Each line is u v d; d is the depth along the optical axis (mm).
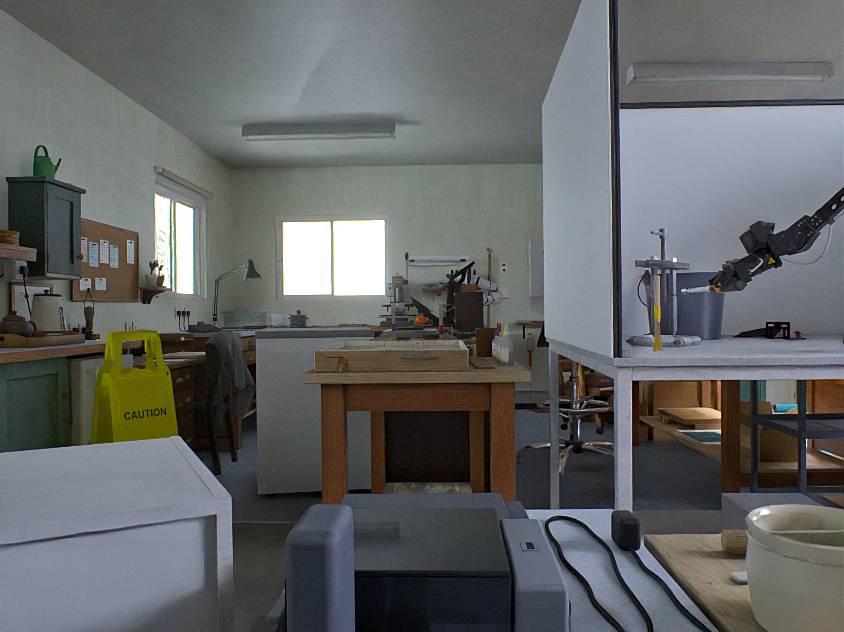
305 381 1785
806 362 1419
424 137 5737
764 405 3740
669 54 3892
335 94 4572
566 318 2071
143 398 2496
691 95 4647
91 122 4060
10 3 3138
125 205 4506
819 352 1538
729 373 1439
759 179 2589
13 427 2280
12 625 621
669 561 681
